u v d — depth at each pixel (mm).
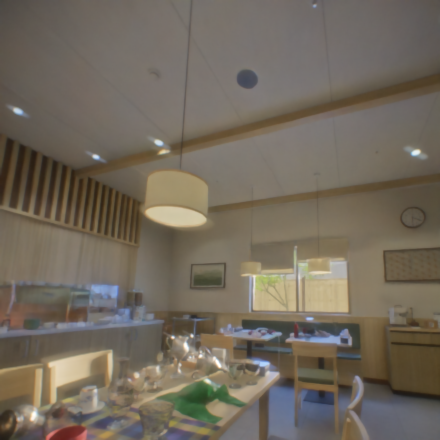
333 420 2454
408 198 3835
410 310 3584
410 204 3812
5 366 2193
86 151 3044
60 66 1948
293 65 1912
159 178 1122
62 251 3301
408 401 2974
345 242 4057
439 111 2340
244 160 3185
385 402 2932
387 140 2761
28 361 2350
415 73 1963
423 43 1738
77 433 645
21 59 1896
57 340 2588
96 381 2963
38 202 3056
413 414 2617
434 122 2481
